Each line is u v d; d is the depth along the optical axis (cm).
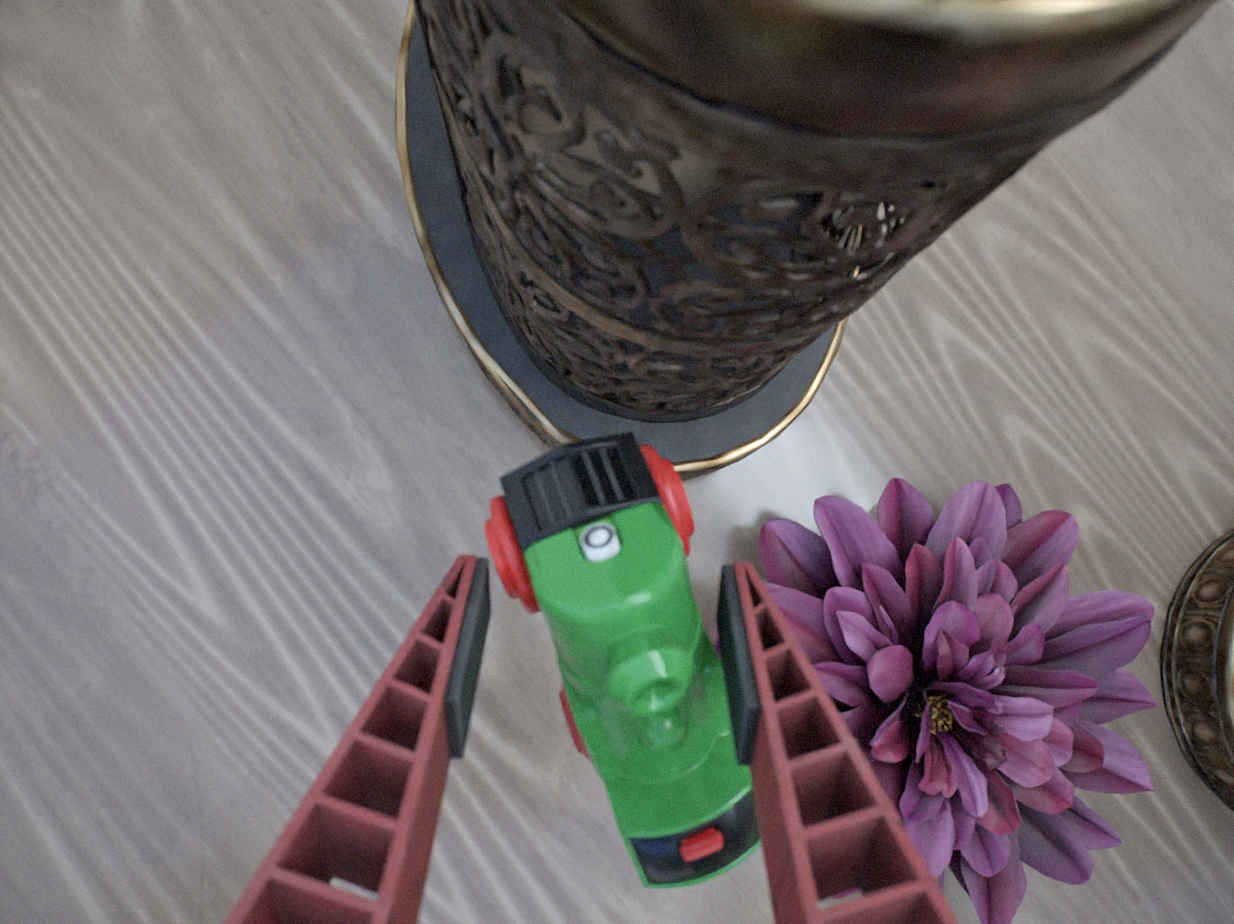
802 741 11.9
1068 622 26.6
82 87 28.9
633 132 9.8
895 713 23.4
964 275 30.9
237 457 27.9
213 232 28.7
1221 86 32.8
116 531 27.2
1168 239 31.8
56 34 29.1
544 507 13.1
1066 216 31.5
